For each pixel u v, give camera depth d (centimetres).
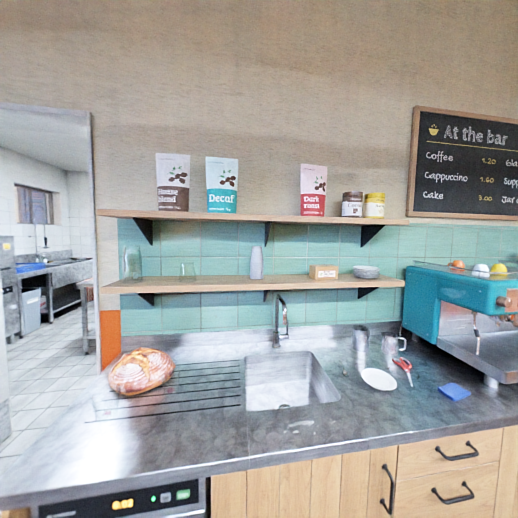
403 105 123.7
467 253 138.4
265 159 113.0
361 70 117.9
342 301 126.1
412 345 119.0
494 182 136.0
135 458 57.0
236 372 93.0
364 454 66.7
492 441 75.4
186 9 101.2
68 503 57.5
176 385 84.4
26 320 295.4
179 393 80.2
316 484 64.7
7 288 262.9
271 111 111.6
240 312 116.3
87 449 59.1
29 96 93.7
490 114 134.1
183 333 111.6
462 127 128.9
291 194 116.8
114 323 106.9
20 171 345.3
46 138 285.8
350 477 66.5
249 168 112.0
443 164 128.7
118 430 64.9
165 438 62.7
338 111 117.6
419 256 132.5
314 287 98.8
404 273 131.7
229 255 112.8
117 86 99.0
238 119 109.1
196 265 110.4
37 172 374.9
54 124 104.6
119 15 96.9
